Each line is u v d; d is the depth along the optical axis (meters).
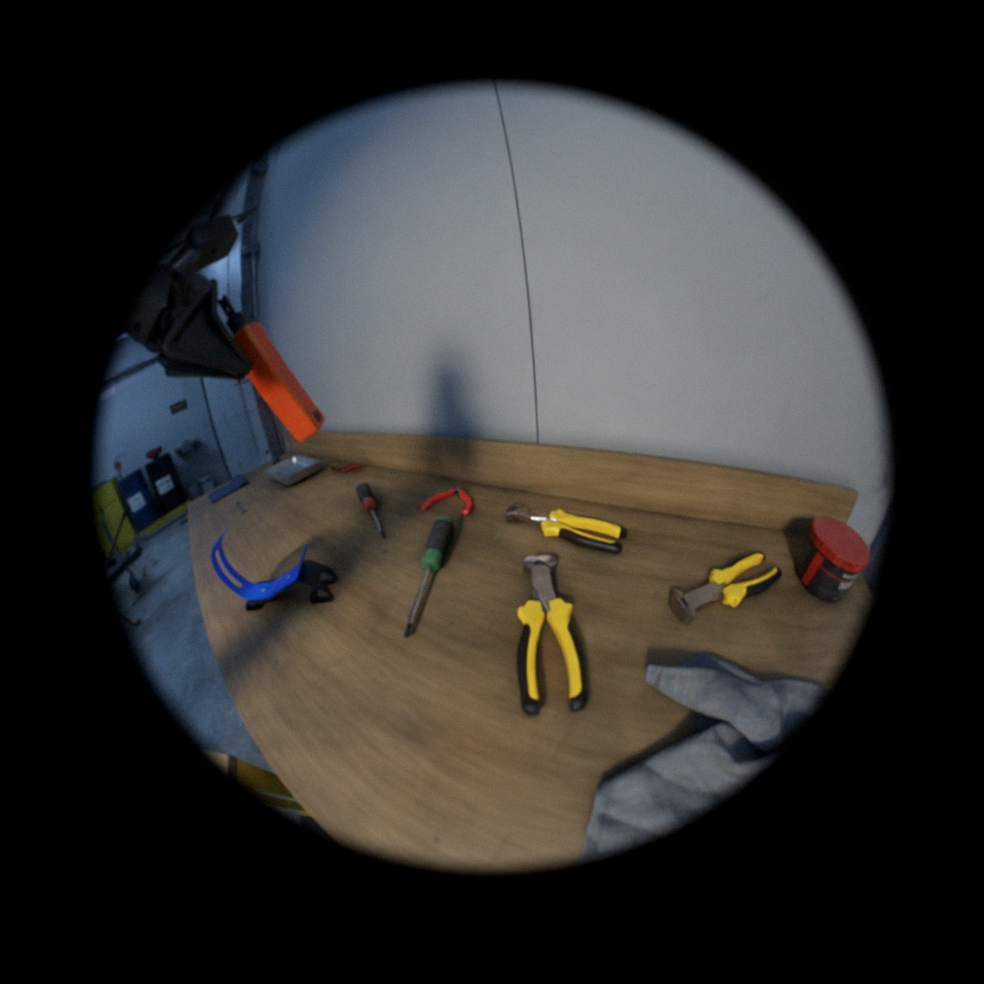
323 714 0.166
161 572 1.337
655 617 0.248
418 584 0.340
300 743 0.130
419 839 0.070
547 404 0.481
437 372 0.565
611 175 0.231
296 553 0.406
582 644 0.238
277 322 0.826
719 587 0.241
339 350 0.692
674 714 0.145
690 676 0.155
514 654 0.239
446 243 0.416
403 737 0.158
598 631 0.249
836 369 0.177
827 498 0.234
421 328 0.534
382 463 0.745
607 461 0.438
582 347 0.406
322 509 0.551
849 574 0.127
